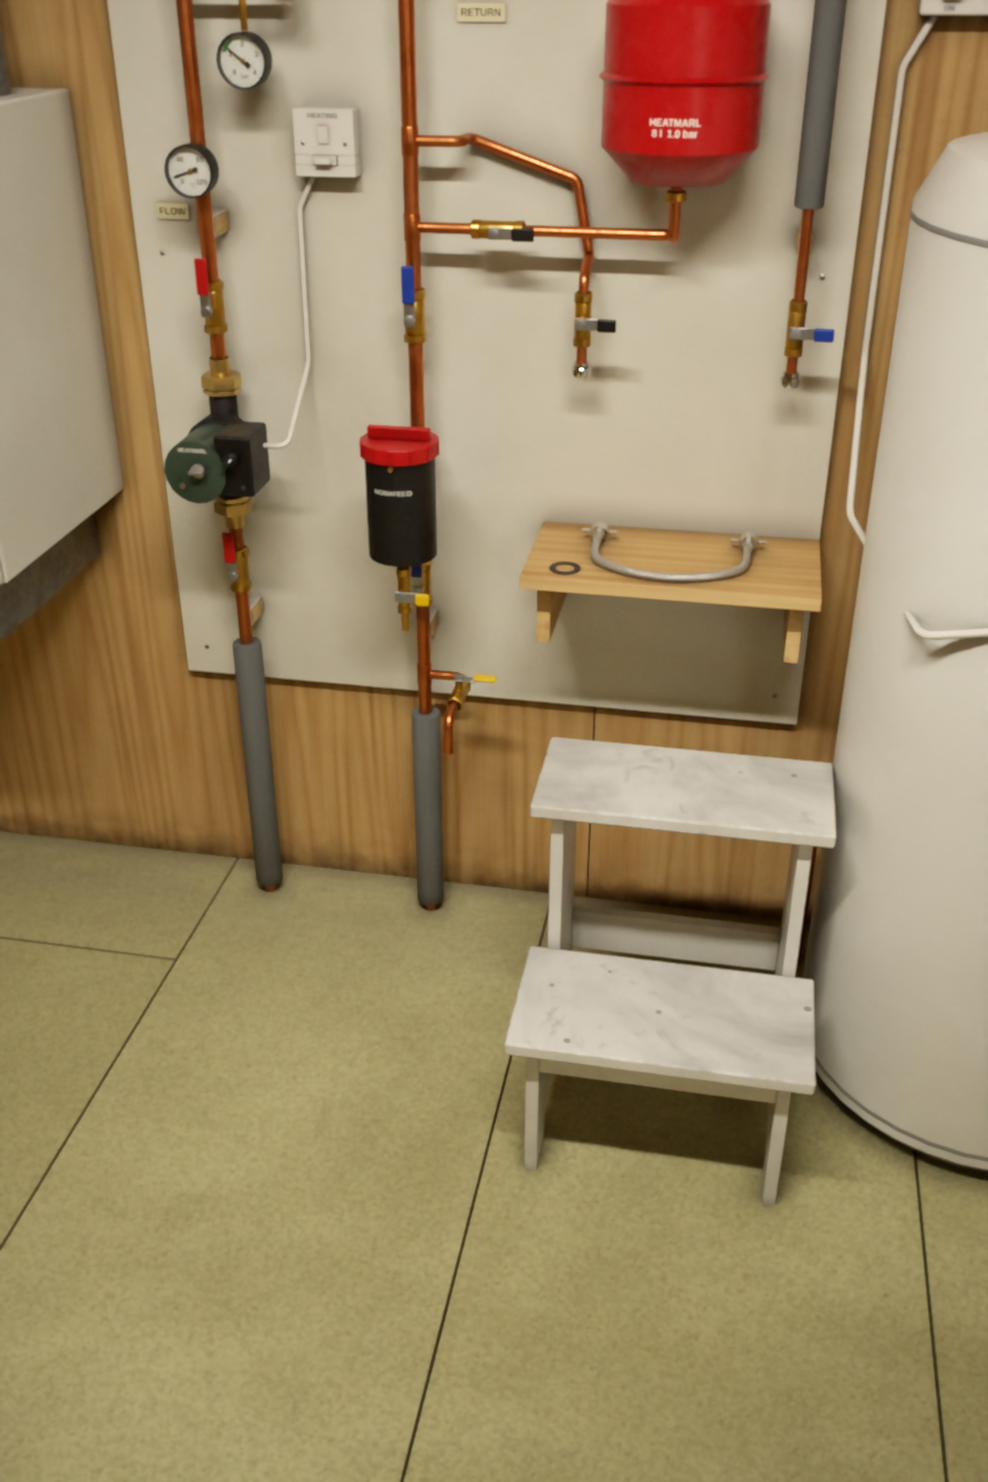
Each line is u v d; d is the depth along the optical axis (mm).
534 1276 1797
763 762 1947
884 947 1851
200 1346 1709
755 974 1935
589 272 1901
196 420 2185
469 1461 1579
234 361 2125
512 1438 1603
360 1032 2200
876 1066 1933
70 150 2007
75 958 2363
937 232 1494
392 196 1960
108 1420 1624
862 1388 1657
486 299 2006
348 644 2330
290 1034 2197
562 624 2236
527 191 1922
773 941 2070
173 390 2167
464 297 2010
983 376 1474
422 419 2036
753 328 1954
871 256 1895
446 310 2024
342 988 2293
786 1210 1890
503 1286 1784
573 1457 1582
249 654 2274
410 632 2296
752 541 2026
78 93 1992
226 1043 2179
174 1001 2266
